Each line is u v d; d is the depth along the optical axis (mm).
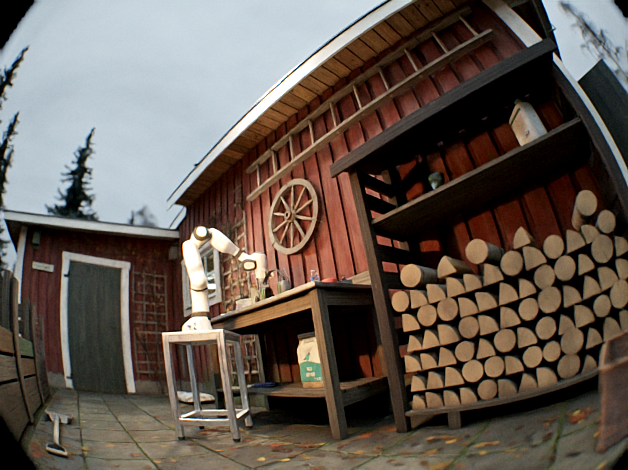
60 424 1032
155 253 4780
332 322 2253
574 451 407
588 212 875
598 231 835
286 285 1924
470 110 1474
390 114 2169
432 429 1171
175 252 4751
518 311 1115
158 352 4150
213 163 3696
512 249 1445
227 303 3333
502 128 1551
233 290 3311
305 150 2639
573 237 913
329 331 1548
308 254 2549
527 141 1141
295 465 1001
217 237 2087
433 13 1893
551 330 920
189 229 4578
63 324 3145
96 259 3924
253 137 3328
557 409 780
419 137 1661
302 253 2627
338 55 2347
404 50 2054
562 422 641
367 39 2188
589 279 842
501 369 1035
